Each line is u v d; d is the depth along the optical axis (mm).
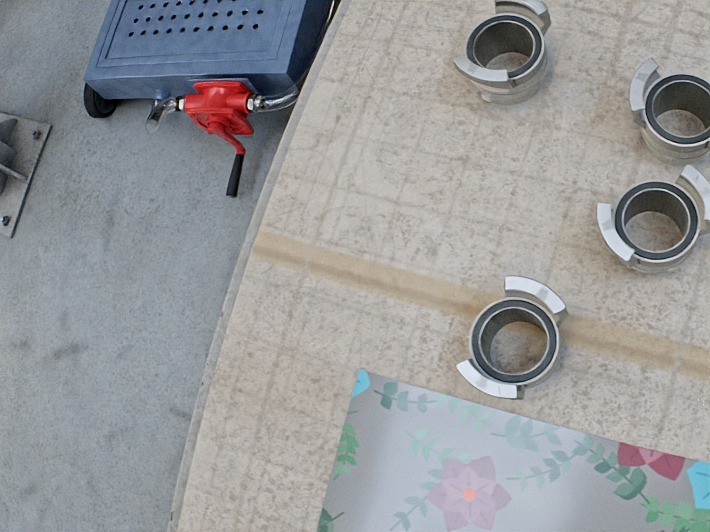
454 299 694
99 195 1575
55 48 1680
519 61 748
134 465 1431
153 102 1506
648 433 666
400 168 723
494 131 731
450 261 702
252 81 1468
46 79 1658
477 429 666
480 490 654
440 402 672
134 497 1414
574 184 718
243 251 733
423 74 746
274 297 696
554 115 734
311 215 714
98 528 1394
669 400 672
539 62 684
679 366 679
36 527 1388
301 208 716
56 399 1462
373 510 649
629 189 653
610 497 652
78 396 1464
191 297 1516
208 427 667
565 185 718
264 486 655
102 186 1580
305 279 700
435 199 716
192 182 1576
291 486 655
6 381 1470
